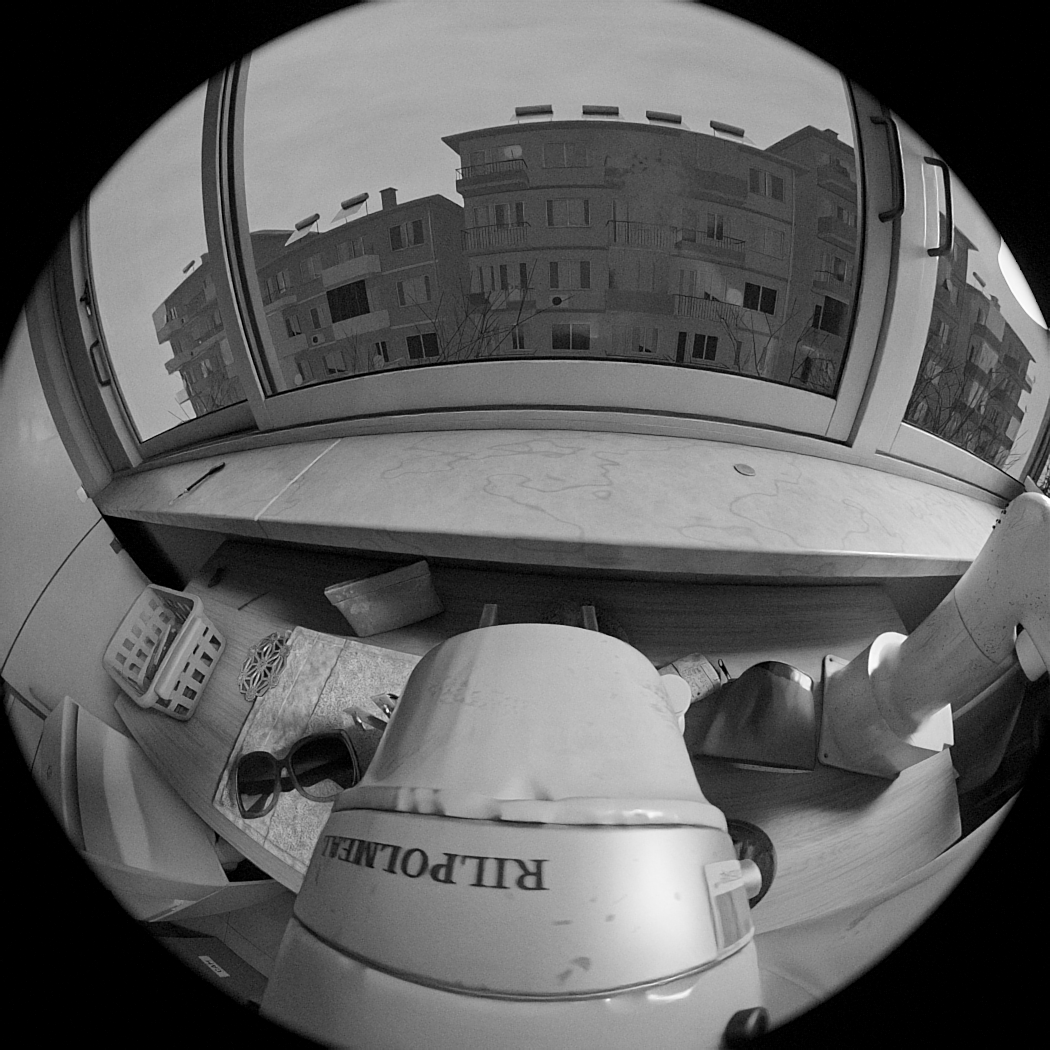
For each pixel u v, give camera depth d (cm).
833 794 14.8
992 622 5.8
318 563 41.5
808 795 15.8
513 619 33.9
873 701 15.0
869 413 23.7
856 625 27.4
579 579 37.6
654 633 31.4
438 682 6.5
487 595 36.5
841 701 19.0
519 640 7.3
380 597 29.5
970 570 8.9
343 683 27.6
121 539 65.4
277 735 22.4
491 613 10.7
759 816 16.0
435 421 35.1
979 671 6.4
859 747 15.2
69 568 28.4
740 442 30.9
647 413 32.9
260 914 29.9
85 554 34.7
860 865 8.1
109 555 44.0
